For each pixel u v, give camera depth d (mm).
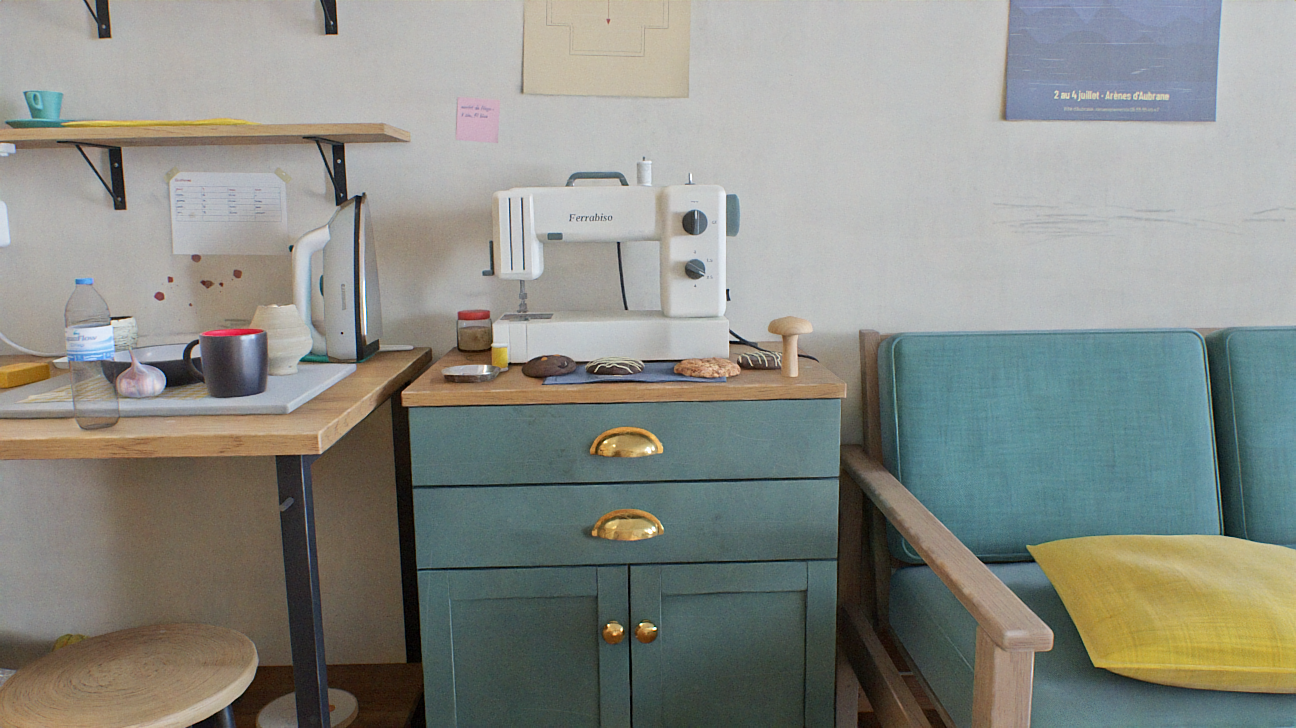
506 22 1731
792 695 1475
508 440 1386
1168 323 1865
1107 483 1651
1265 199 1833
